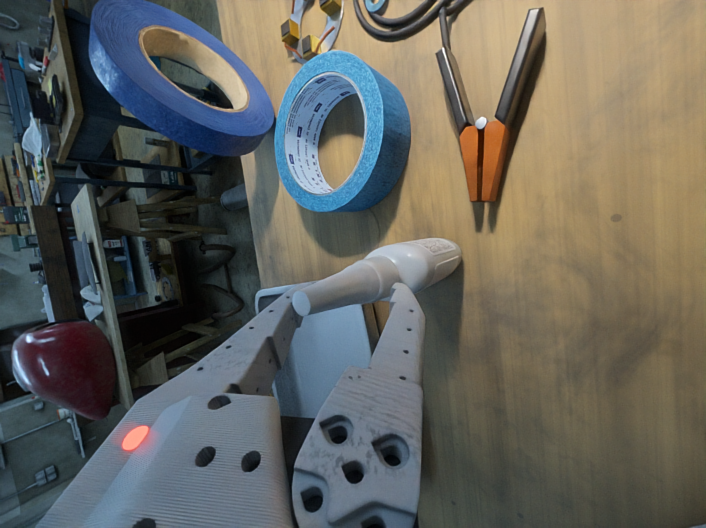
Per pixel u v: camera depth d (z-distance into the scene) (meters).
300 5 0.229
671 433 0.129
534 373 0.161
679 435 0.128
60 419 3.183
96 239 1.488
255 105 0.250
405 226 0.200
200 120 0.197
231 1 0.287
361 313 0.191
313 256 0.264
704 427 0.123
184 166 2.430
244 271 2.050
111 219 1.590
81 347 1.475
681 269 0.120
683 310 0.122
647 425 0.134
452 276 0.183
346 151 0.223
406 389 0.058
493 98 0.155
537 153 0.146
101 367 1.546
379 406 0.053
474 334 0.180
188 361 2.469
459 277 0.181
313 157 0.238
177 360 2.402
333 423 0.051
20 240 2.086
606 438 0.145
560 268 0.147
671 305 0.124
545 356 0.157
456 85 0.148
